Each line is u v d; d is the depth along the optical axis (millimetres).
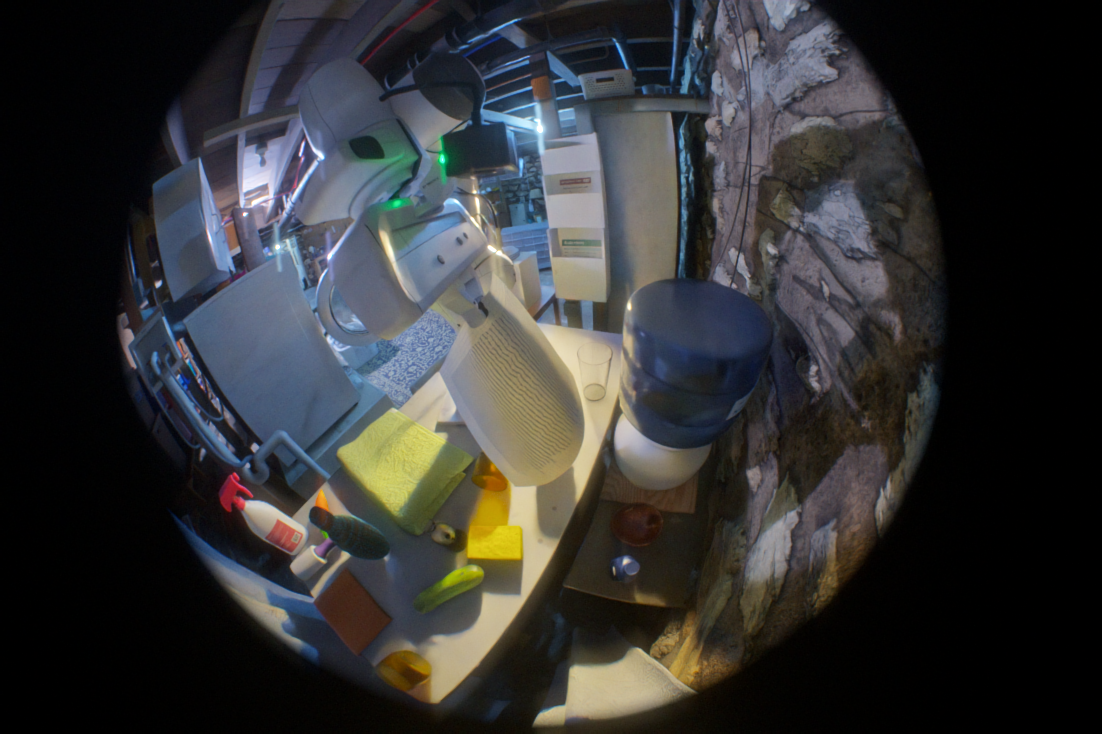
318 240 6336
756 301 468
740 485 326
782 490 170
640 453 449
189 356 1179
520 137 3454
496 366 246
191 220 293
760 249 421
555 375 297
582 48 796
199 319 386
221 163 558
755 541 162
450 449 539
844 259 143
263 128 658
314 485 812
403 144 152
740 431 417
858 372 102
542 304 1277
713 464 529
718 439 573
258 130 633
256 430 622
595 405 636
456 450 531
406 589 229
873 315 86
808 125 137
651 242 1176
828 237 175
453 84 136
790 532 104
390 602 191
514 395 250
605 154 1058
